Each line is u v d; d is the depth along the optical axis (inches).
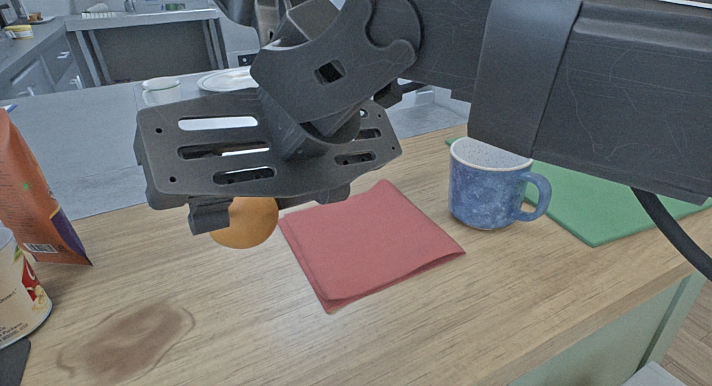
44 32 87.60
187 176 6.82
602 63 3.14
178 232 20.06
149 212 21.79
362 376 12.80
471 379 12.58
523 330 14.15
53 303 16.06
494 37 3.51
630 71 3.08
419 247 17.68
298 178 8.06
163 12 109.72
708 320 57.26
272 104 7.89
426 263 17.33
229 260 18.03
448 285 16.21
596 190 21.67
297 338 14.17
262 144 8.60
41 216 15.88
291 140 7.53
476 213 18.64
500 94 3.78
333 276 16.60
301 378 12.80
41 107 39.28
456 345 13.70
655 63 2.96
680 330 55.92
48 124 34.85
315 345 13.89
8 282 13.78
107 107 38.58
